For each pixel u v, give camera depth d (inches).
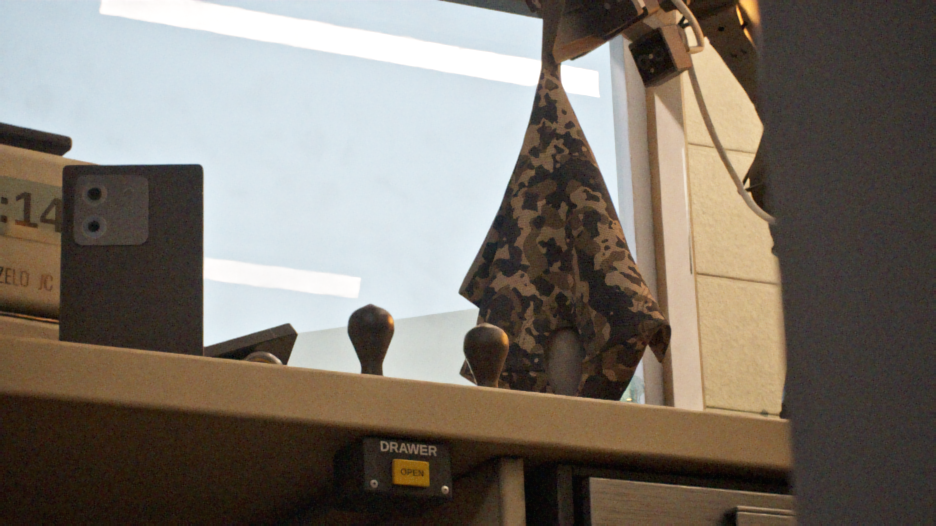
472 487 61.13
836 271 6.02
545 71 79.04
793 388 6.13
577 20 80.85
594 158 77.56
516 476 60.01
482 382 63.68
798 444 6.08
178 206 59.00
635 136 143.49
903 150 5.82
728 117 142.02
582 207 76.29
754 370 137.16
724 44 88.24
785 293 6.21
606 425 60.49
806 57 6.25
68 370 54.53
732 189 140.49
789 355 6.16
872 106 5.96
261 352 65.53
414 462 57.91
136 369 55.28
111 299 58.13
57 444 57.81
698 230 138.46
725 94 142.45
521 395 59.65
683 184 139.53
